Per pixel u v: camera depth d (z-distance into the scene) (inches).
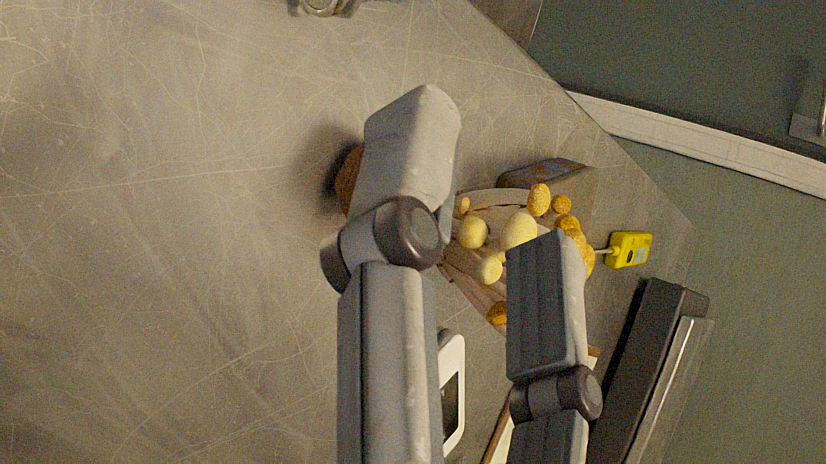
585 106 50.65
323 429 13.58
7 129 6.76
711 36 55.02
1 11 6.25
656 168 48.00
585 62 60.87
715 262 44.94
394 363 3.86
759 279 43.13
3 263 7.15
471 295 14.38
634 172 26.07
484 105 15.00
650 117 48.08
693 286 45.53
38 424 8.04
